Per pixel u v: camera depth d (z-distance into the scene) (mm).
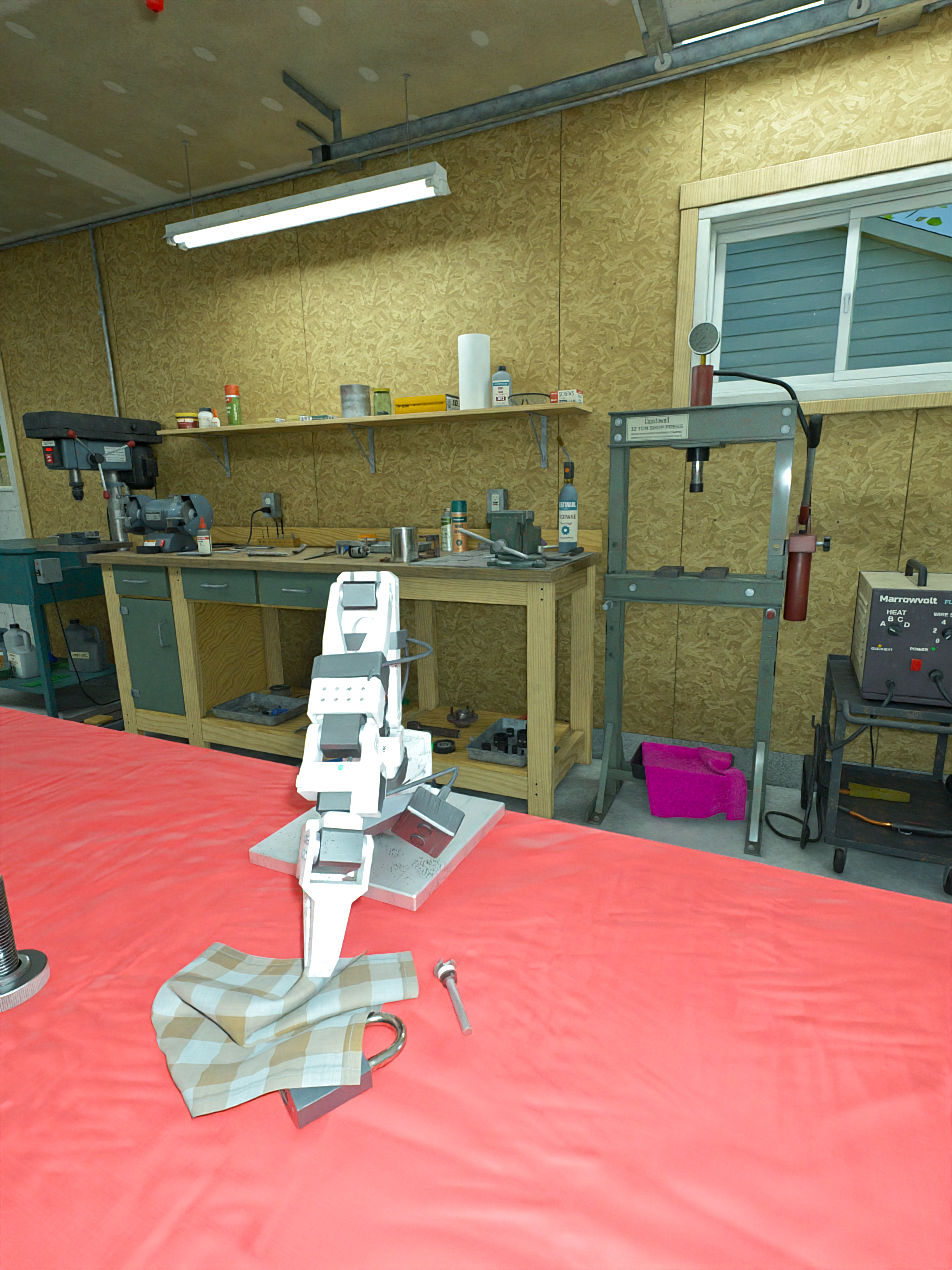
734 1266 306
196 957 511
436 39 2069
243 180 2968
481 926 540
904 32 2019
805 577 2137
